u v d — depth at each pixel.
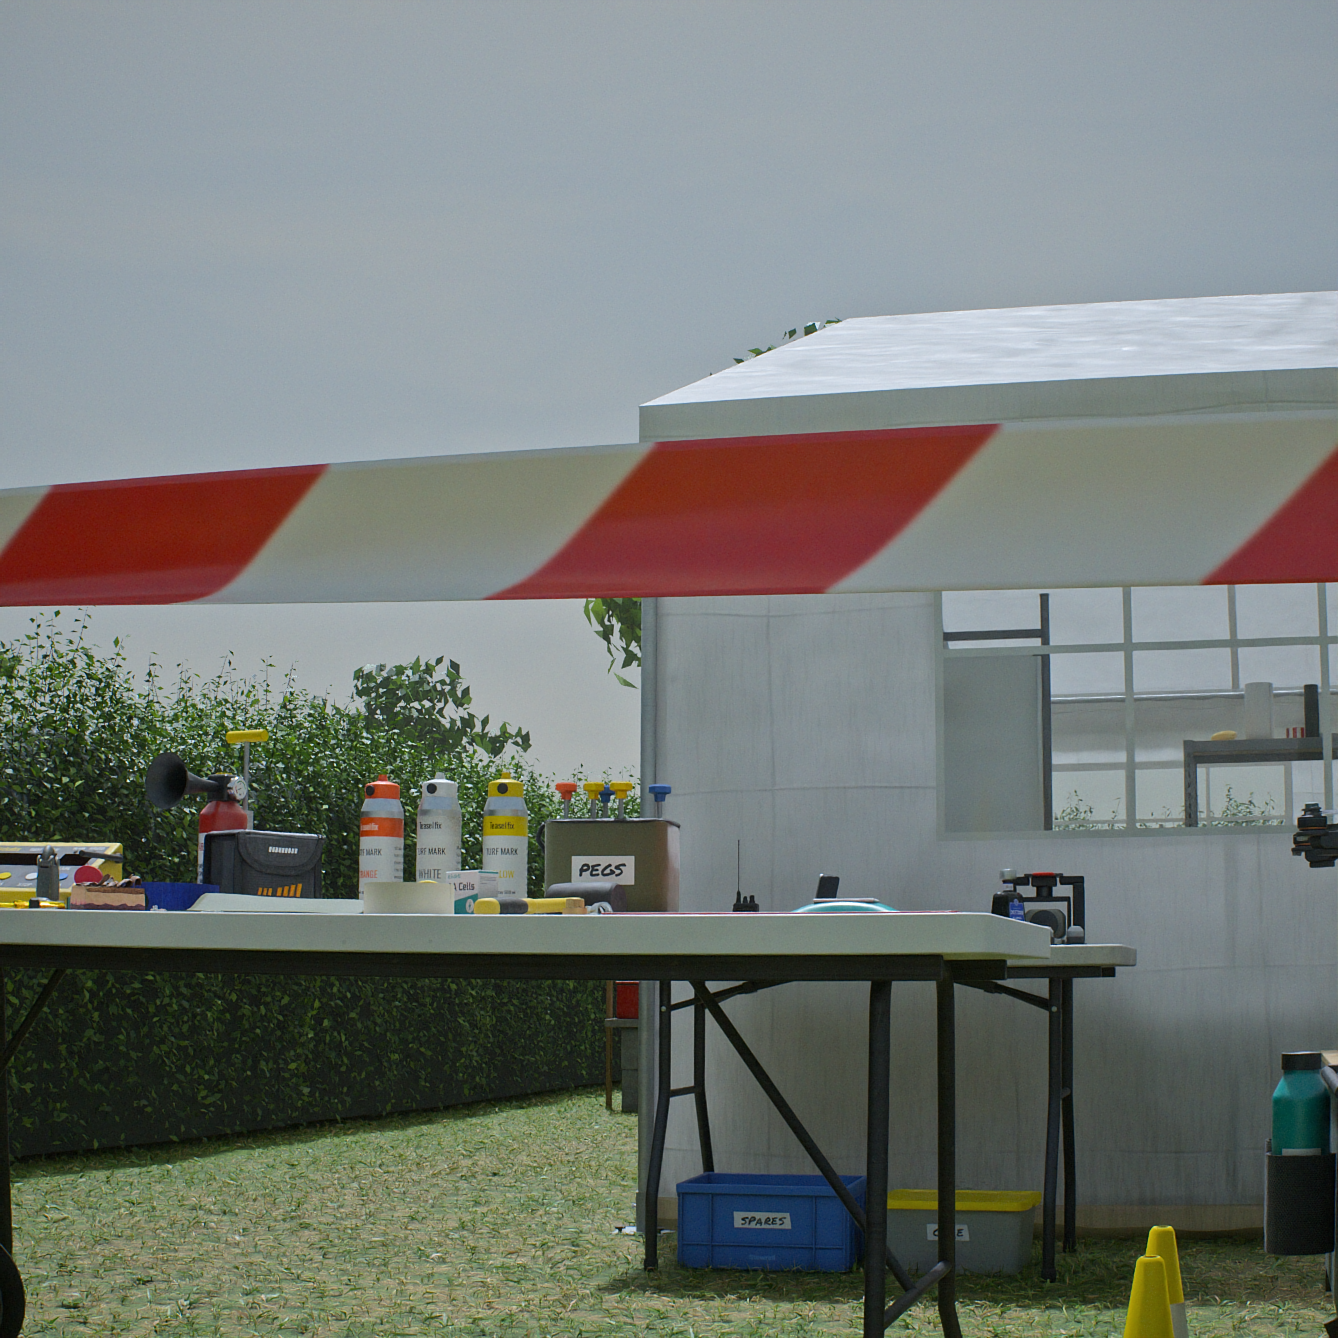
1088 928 5.235
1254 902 5.131
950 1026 2.916
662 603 5.652
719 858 5.514
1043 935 2.885
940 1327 3.879
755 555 0.585
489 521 0.609
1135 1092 5.147
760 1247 4.686
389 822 3.162
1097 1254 4.780
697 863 5.530
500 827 3.104
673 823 3.018
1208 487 0.553
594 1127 9.206
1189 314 7.807
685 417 5.665
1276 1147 2.428
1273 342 6.312
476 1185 6.501
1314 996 5.059
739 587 0.579
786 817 5.482
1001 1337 3.750
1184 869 5.190
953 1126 2.908
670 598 5.648
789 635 5.548
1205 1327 3.723
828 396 5.565
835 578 0.573
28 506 0.650
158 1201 5.840
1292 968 5.082
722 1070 5.438
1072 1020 4.913
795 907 5.443
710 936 2.374
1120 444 0.560
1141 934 5.196
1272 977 5.094
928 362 6.456
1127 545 0.556
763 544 0.585
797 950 2.345
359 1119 9.421
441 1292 4.301
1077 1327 3.836
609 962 2.462
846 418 5.544
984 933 2.312
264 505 0.628
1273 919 5.112
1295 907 5.100
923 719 5.421
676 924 2.386
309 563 0.624
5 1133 3.318
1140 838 5.228
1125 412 5.344
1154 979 5.173
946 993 2.917
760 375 6.376
